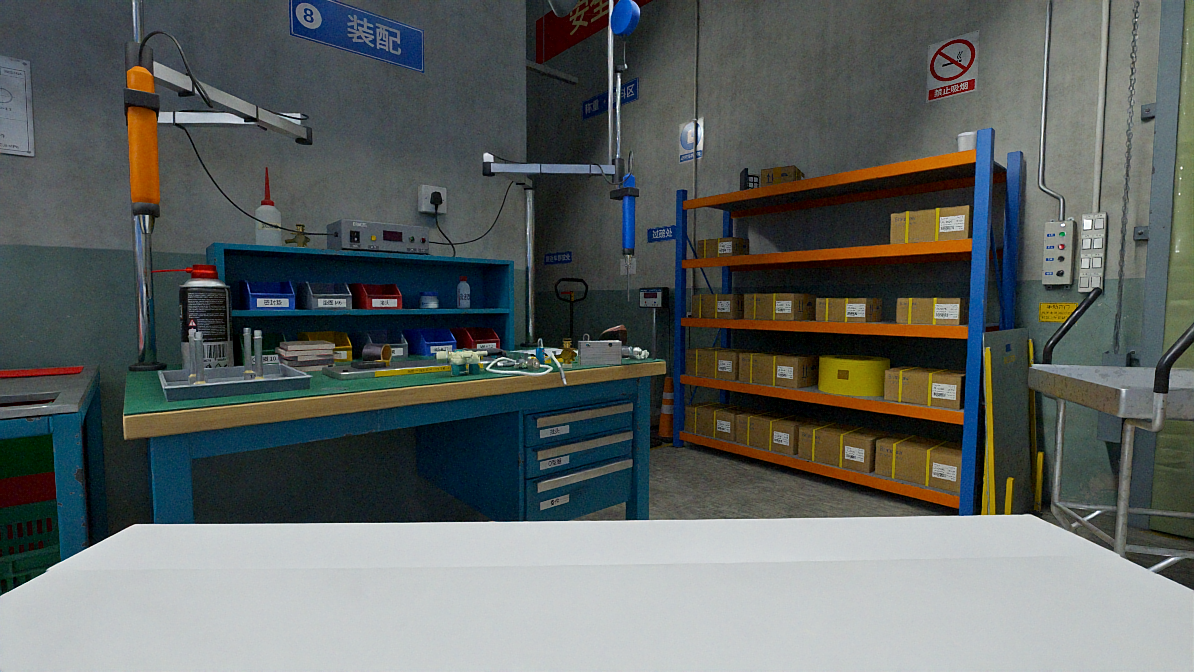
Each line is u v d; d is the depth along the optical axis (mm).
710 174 4279
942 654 223
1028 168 2765
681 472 3246
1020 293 2812
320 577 285
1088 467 2632
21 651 221
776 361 3252
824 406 3645
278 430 927
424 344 1603
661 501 2770
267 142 1486
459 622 245
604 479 1446
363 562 304
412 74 1739
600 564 303
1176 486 2349
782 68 3777
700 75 4314
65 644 226
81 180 1245
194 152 1381
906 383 2706
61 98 1216
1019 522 362
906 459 2718
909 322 2711
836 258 2902
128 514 1332
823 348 3635
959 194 3003
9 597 262
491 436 1368
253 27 1450
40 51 1189
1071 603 261
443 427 1579
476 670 213
